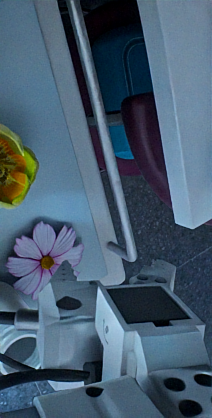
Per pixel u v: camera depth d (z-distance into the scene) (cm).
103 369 14.1
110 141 29.9
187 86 36.1
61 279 20.9
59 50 30.5
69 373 13.9
